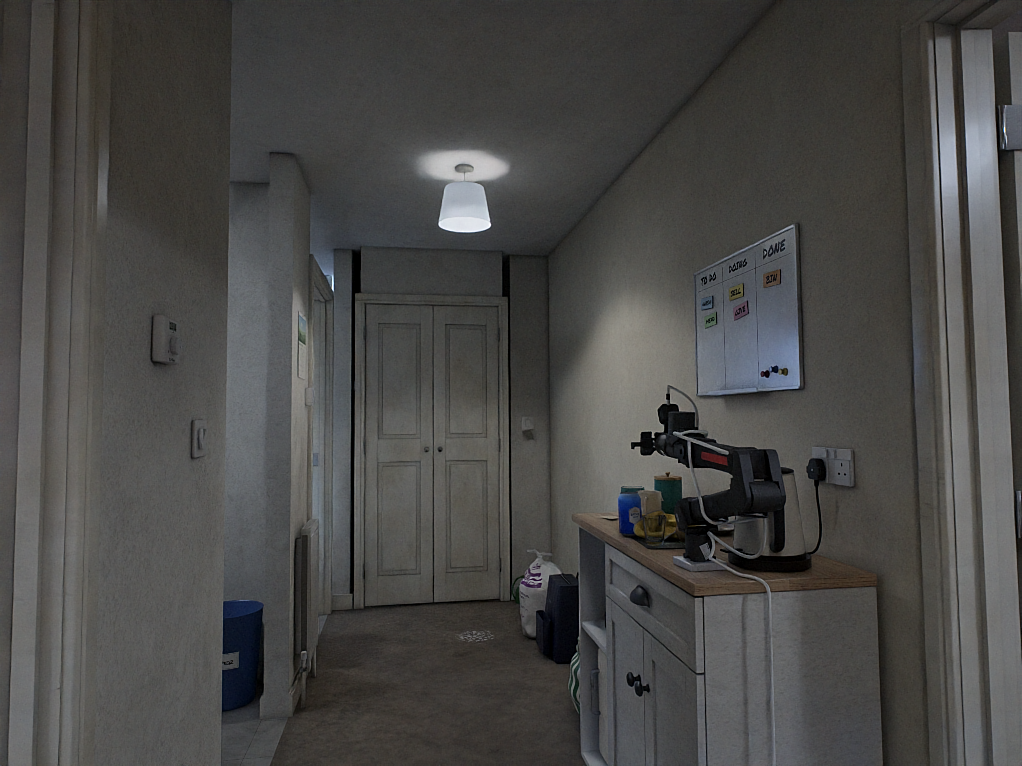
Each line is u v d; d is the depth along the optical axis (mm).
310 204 3552
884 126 1423
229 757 2417
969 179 1269
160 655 1298
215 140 1673
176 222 1387
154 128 1264
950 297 1262
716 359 2169
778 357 1810
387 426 4398
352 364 4597
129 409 1150
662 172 2643
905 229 1363
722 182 2146
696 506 1456
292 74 2208
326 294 4080
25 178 945
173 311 1369
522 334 4683
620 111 2495
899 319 1379
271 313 2817
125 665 1134
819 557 1583
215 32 1672
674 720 1468
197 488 1530
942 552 1245
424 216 3781
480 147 2818
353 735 2577
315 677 3156
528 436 4651
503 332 4539
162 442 1307
